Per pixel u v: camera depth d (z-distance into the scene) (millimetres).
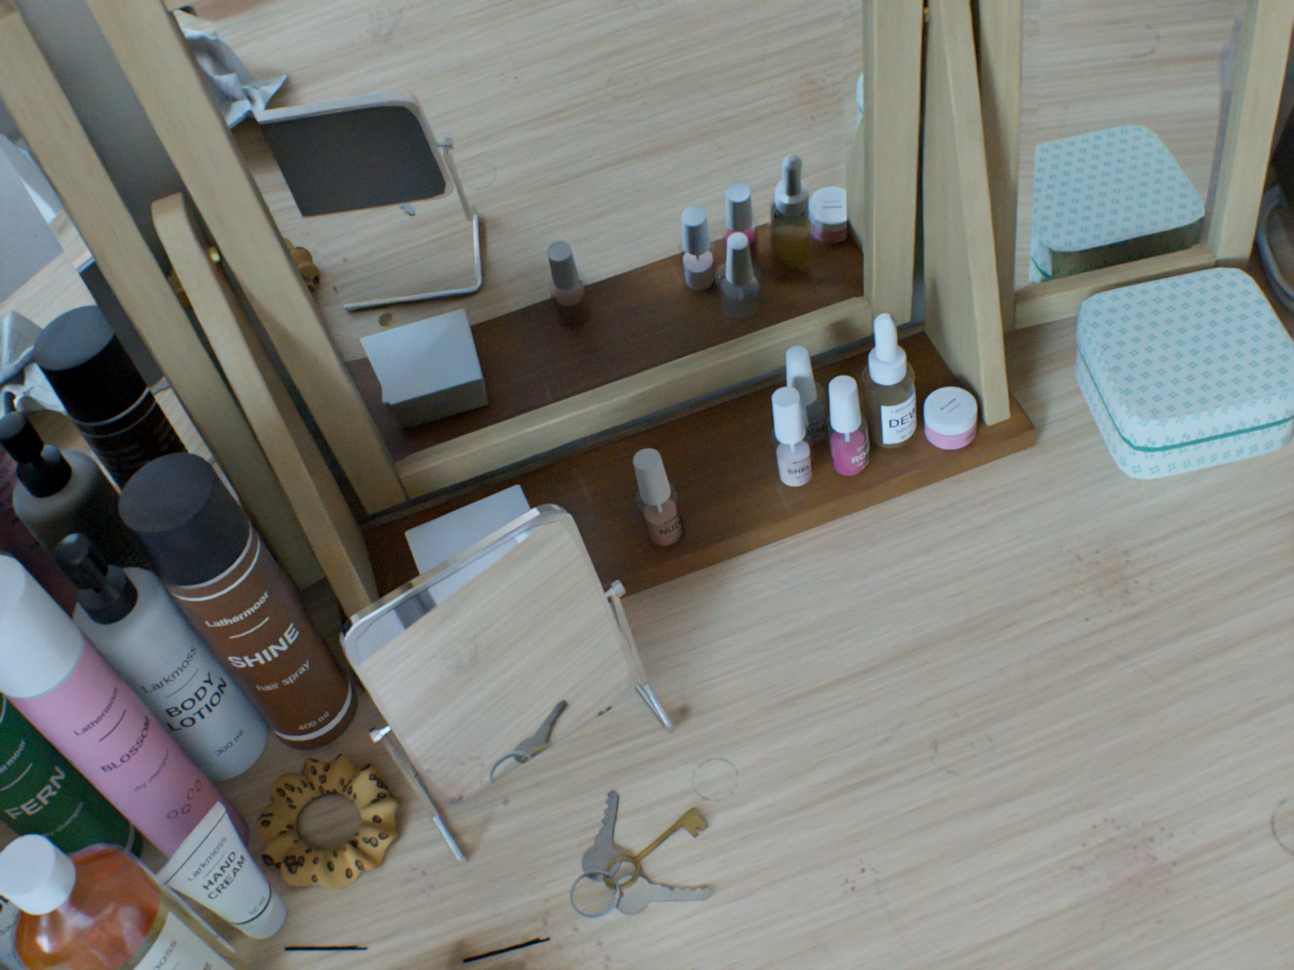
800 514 908
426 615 711
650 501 873
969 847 767
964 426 902
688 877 786
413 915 800
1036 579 868
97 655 697
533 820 826
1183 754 777
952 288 896
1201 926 715
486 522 897
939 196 859
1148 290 922
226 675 843
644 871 793
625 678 799
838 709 836
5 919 741
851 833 785
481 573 715
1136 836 753
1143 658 820
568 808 827
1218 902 721
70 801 782
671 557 904
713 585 909
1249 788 757
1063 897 739
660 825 809
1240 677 800
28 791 752
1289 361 863
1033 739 801
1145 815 759
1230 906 718
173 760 762
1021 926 734
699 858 792
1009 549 886
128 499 726
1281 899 715
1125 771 778
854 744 820
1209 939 709
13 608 632
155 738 744
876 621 870
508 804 835
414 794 850
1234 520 868
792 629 877
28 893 605
